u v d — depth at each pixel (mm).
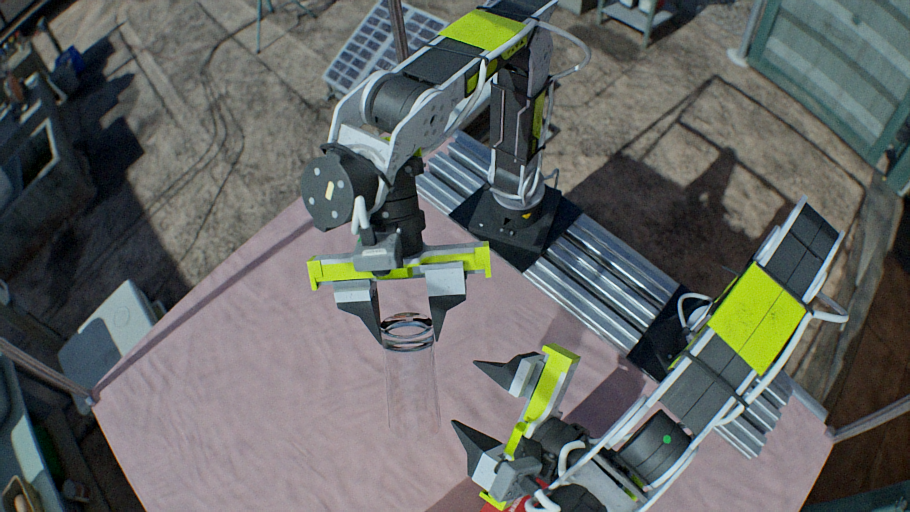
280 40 2946
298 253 995
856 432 619
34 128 2385
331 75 2438
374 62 2329
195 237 2176
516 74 623
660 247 1986
